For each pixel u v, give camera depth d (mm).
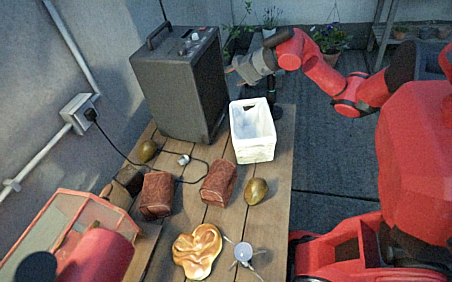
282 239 802
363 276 657
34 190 810
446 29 2317
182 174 1040
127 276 761
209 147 1120
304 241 908
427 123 404
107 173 1127
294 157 1935
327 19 2807
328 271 763
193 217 891
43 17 806
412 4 2537
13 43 726
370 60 2743
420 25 2553
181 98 967
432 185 350
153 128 1256
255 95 2544
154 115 1093
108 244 294
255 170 1003
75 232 587
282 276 728
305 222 1570
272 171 990
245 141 929
